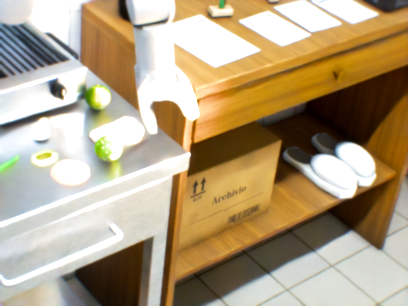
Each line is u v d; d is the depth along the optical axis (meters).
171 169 1.638
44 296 2.265
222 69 1.891
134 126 1.686
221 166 2.202
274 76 1.988
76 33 2.128
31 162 1.573
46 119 1.683
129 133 1.665
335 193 2.542
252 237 2.358
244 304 2.592
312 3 2.226
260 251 2.798
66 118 1.704
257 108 2.010
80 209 1.530
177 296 2.589
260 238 2.371
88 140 1.649
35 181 1.528
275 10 2.168
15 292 1.545
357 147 2.632
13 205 1.468
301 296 2.646
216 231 2.341
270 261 2.763
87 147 1.630
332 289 2.686
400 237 2.933
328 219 2.973
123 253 2.307
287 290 2.664
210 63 1.905
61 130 1.667
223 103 1.919
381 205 2.789
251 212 2.405
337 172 2.528
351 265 2.789
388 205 2.764
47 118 1.696
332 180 2.534
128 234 1.669
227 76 1.868
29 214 1.456
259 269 2.726
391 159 2.693
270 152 2.312
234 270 2.710
